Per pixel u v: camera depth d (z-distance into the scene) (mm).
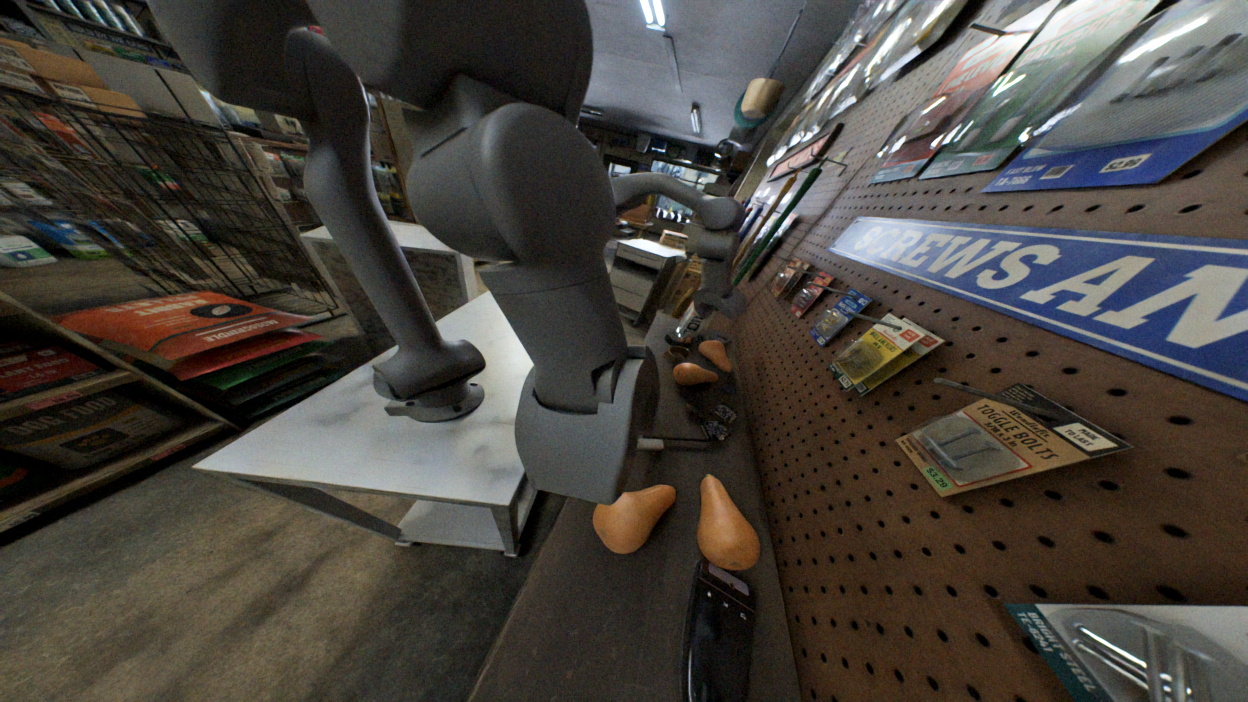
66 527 695
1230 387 126
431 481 311
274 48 150
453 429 374
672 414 492
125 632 585
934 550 196
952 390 232
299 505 399
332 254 976
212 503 795
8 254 1404
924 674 173
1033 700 136
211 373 900
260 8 129
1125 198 189
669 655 232
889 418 271
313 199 209
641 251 1963
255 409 1008
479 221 97
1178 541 122
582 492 158
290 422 335
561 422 162
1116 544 135
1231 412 124
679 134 5722
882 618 205
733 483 394
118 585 635
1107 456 149
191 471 849
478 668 643
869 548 234
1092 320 175
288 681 576
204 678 559
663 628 246
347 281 1063
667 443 432
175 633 597
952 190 331
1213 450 124
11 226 1484
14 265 1429
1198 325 141
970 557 178
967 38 448
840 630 226
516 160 82
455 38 74
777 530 337
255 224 1304
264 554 729
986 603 163
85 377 656
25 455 738
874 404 294
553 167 91
